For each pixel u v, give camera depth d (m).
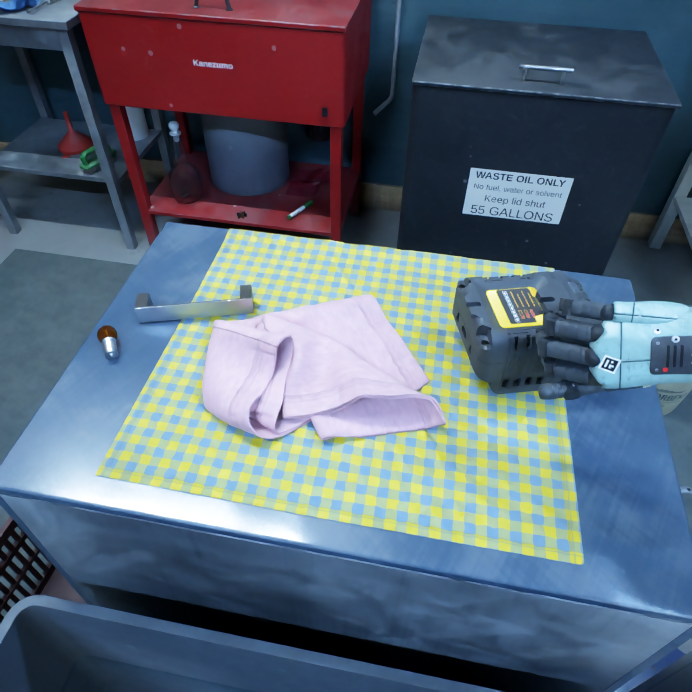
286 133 2.224
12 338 2.008
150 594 0.717
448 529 0.540
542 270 0.799
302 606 0.645
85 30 1.711
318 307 0.707
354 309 0.714
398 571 0.529
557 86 1.556
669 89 1.553
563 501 0.561
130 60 1.751
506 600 0.531
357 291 0.768
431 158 1.725
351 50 1.710
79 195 2.627
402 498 0.561
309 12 1.645
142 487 0.566
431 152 1.711
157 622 0.641
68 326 2.052
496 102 1.573
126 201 2.599
